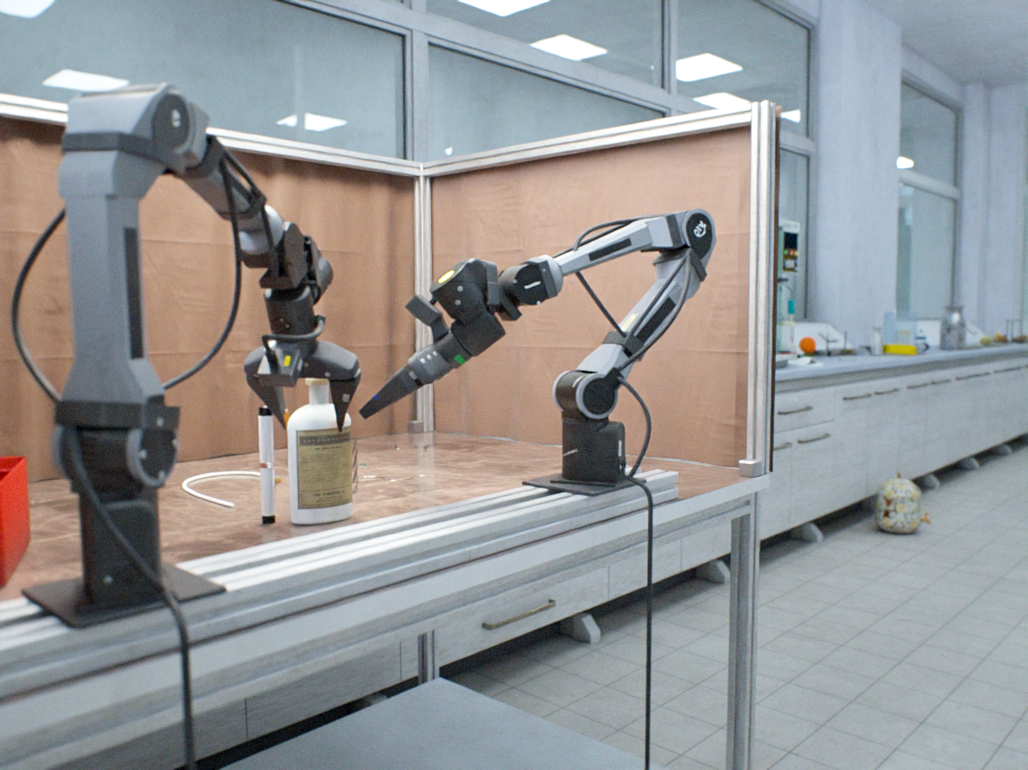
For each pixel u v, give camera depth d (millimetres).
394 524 989
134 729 694
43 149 1452
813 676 2665
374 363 2006
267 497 1156
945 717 2374
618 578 2952
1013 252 7913
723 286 1569
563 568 1121
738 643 1537
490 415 2000
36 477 1467
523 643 2916
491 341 1129
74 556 1001
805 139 5609
